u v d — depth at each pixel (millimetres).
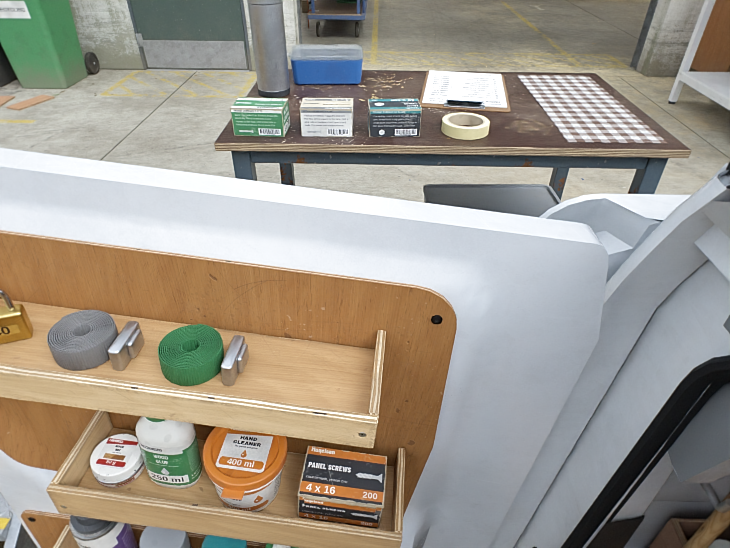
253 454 581
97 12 4046
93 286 530
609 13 6659
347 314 520
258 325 542
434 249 481
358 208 473
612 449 642
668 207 590
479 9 6840
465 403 607
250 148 1045
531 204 1478
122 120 3319
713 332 485
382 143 1043
